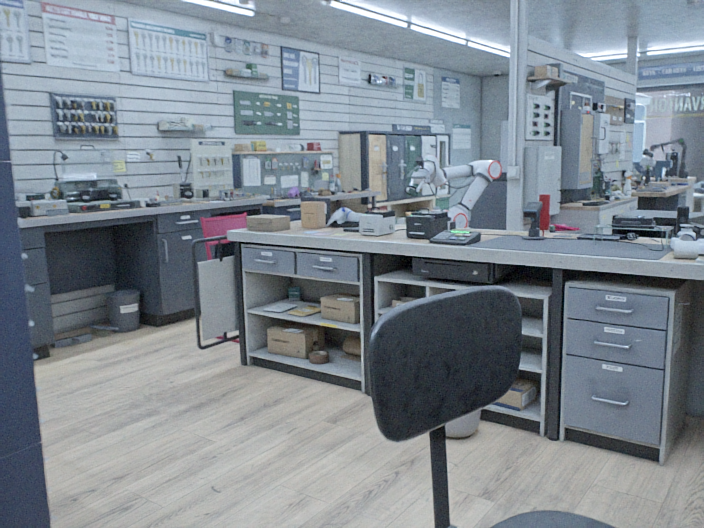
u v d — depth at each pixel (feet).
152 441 9.328
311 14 17.905
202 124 18.004
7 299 3.912
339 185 21.653
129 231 15.769
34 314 12.901
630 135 22.646
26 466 4.094
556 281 8.697
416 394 3.733
